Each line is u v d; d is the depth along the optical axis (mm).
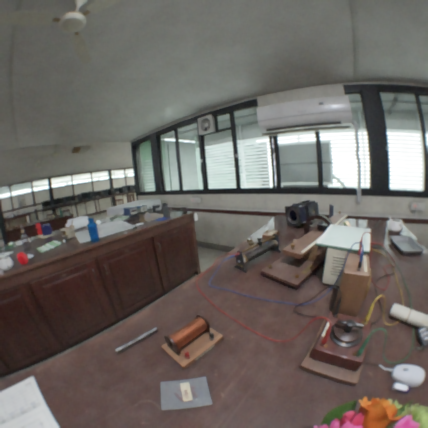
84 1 557
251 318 522
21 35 552
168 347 409
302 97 1927
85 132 3363
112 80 1792
